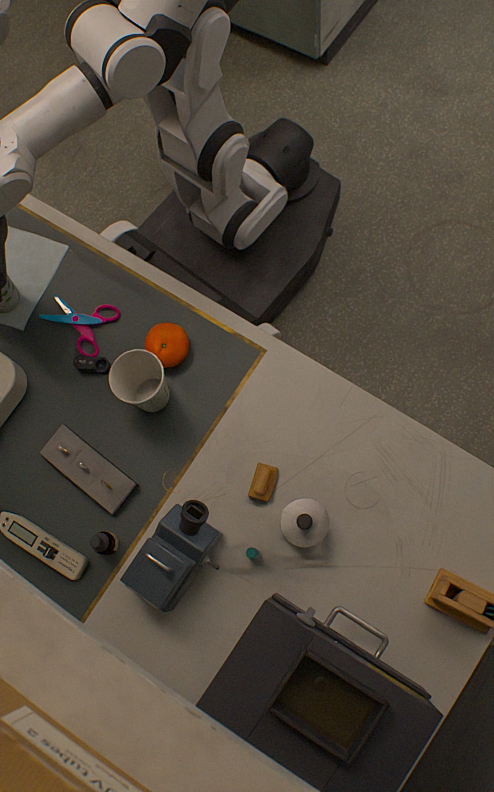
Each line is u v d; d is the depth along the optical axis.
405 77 2.192
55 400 1.069
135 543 0.995
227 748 0.454
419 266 1.997
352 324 1.966
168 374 1.064
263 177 1.743
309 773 0.734
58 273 1.132
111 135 2.229
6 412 1.045
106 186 2.174
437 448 0.994
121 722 0.465
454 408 1.871
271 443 1.019
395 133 2.133
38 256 1.144
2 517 1.001
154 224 1.924
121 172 2.183
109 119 2.249
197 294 1.097
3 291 1.053
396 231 2.036
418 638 0.922
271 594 0.958
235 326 1.076
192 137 1.317
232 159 1.403
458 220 2.028
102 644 0.485
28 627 0.489
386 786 0.722
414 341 1.935
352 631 0.934
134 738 0.461
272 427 1.026
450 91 2.162
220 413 1.039
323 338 1.962
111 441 1.042
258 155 1.741
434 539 0.958
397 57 2.218
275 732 0.750
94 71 0.778
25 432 1.059
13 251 1.152
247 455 1.017
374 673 0.759
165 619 0.961
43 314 1.113
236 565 0.974
